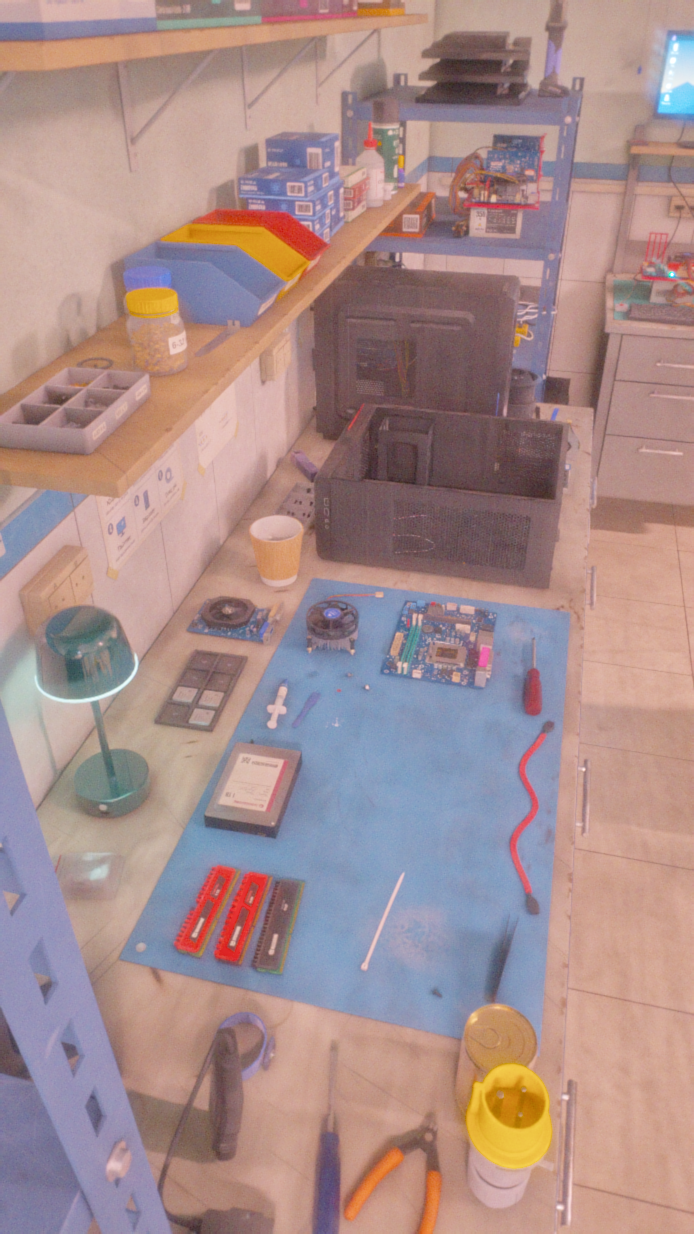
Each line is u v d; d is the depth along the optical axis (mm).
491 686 1447
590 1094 1729
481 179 2645
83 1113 335
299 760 1279
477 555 1673
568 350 3879
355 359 2101
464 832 1195
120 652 1090
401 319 2019
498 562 1766
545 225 2568
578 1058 1789
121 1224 392
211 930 1065
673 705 2683
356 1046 953
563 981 1016
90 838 1190
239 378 1795
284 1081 922
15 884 294
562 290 3740
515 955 1041
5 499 1065
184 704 1403
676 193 3414
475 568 1690
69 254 1125
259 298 1310
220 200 1572
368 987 1008
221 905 1094
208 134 1482
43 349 1099
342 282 2031
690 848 2233
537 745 1329
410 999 995
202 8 935
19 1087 383
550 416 2380
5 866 289
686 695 2722
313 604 1641
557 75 2436
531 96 2478
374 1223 813
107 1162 374
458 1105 902
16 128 983
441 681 1452
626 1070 1768
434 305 1990
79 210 1132
